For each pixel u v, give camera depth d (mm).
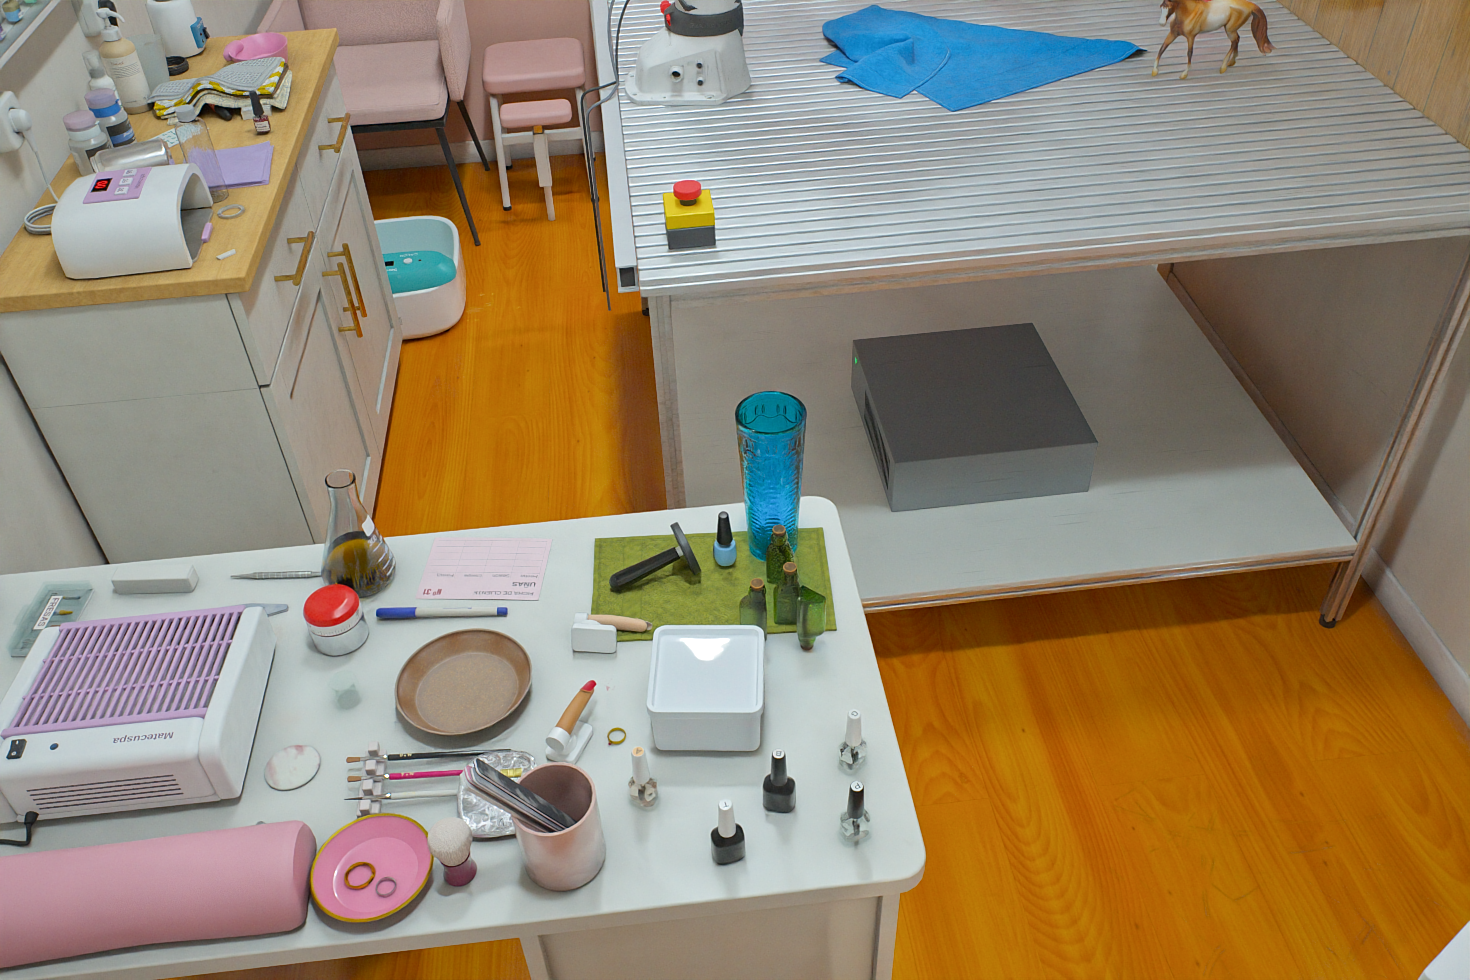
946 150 1949
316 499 2181
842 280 1726
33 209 2025
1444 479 2187
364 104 3294
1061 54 2200
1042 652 2342
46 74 2157
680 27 2061
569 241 3600
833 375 2661
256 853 1116
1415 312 2223
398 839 1196
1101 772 2132
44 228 1948
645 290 1688
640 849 1184
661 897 1144
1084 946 1892
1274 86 2078
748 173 1906
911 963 1882
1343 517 2509
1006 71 2157
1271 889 1952
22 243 1939
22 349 1887
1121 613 2410
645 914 1144
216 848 1123
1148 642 2351
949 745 2187
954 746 2185
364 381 2635
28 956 1103
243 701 1268
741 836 1152
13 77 2038
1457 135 1899
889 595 2160
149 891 1100
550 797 1178
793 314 2849
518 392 3042
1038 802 2090
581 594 1446
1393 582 2358
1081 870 1990
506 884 1161
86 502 2091
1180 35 2073
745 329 2809
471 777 1061
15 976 1109
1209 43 2223
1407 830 2023
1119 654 2331
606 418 2948
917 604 2183
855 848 1176
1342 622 2371
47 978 1109
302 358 2207
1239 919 1916
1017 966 1872
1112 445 2446
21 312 1846
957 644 2365
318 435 2263
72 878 1107
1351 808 2059
